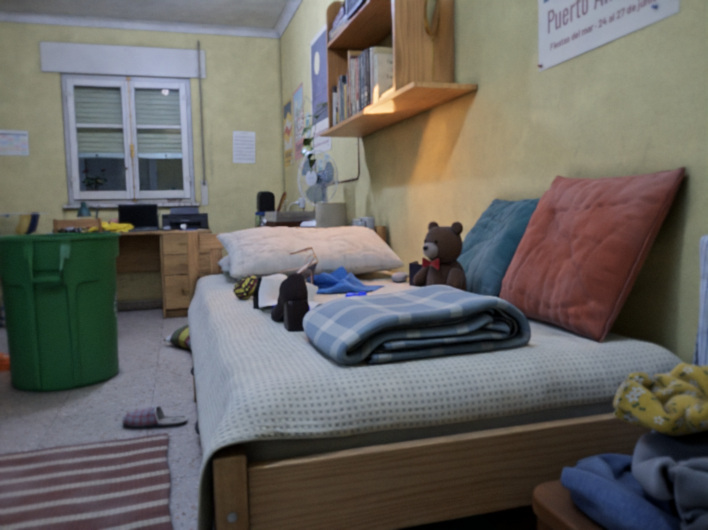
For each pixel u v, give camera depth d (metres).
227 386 1.066
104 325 3.133
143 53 5.338
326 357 1.141
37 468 2.072
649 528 0.715
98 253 3.055
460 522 1.272
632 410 0.780
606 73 1.441
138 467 2.056
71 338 2.984
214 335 1.497
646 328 1.353
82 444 2.272
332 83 3.083
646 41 1.315
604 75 1.448
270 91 5.694
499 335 1.159
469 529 1.250
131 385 3.074
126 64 5.306
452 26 2.196
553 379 1.095
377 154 3.100
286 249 2.259
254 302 1.722
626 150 1.388
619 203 1.279
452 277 1.541
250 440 0.899
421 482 0.993
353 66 2.697
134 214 5.196
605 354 1.159
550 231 1.423
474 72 2.068
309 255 2.109
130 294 5.481
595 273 1.235
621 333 1.432
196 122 5.525
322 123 4.213
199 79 5.471
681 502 0.655
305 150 3.186
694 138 1.205
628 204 1.256
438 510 1.006
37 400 2.856
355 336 1.058
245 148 5.667
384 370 1.051
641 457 0.774
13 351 3.011
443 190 2.352
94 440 2.334
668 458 0.695
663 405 0.796
